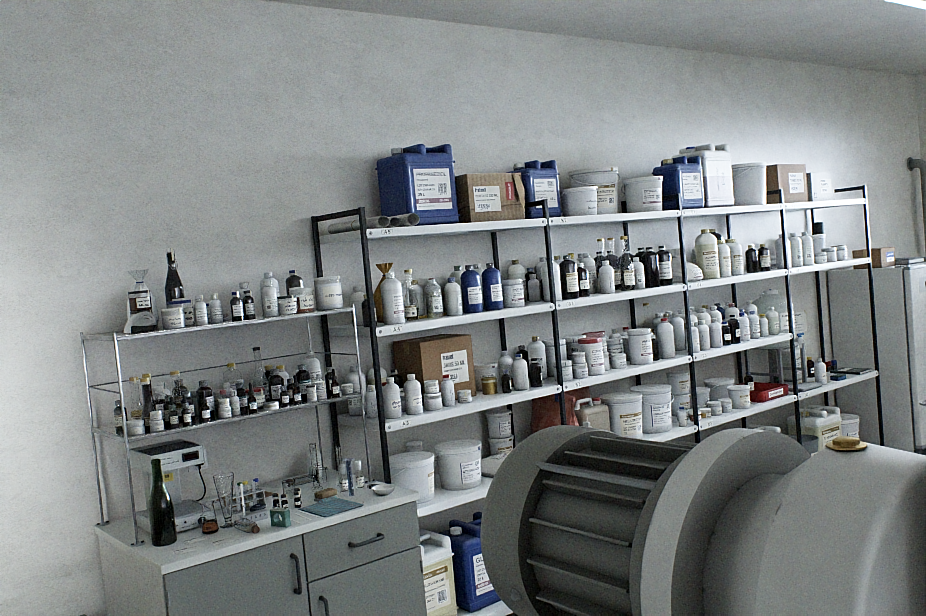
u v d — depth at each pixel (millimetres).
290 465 4028
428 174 4116
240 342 3891
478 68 4748
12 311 3335
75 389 3467
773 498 473
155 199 3673
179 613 2946
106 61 3562
